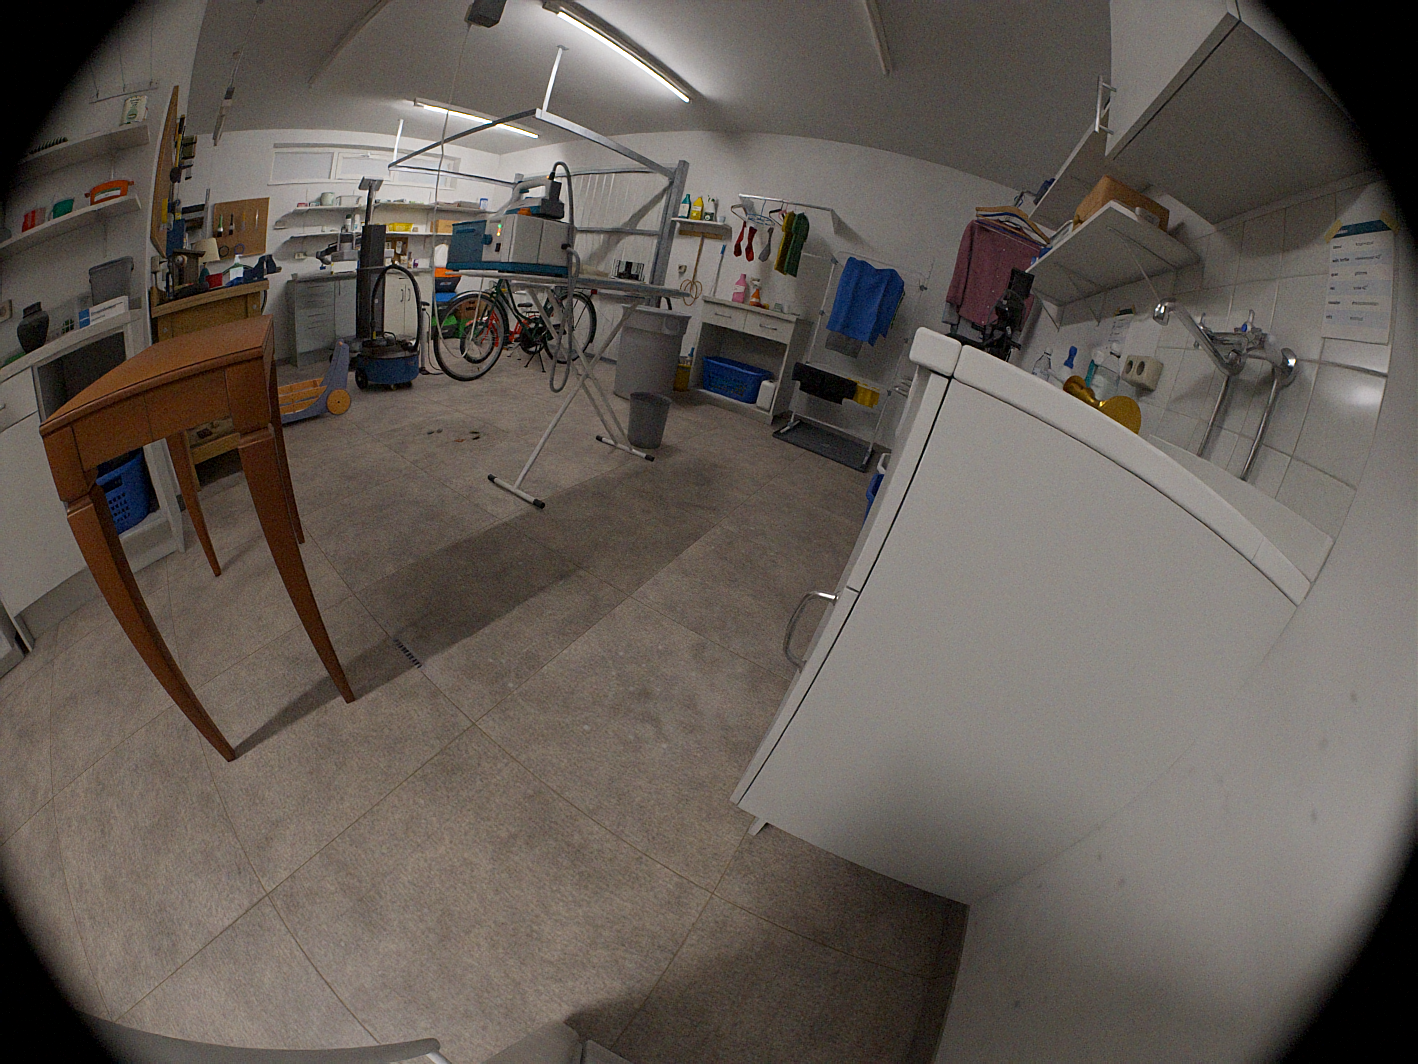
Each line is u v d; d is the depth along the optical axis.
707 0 1.014
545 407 2.714
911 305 2.851
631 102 2.388
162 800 0.326
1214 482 0.360
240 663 0.697
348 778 0.624
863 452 3.367
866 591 0.458
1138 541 0.284
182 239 0.918
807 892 0.667
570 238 1.116
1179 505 0.247
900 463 0.389
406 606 1.062
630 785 0.817
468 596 1.164
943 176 2.249
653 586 1.397
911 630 0.448
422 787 0.677
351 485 1.488
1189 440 0.455
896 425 3.303
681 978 0.499
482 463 1.875
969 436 0.346
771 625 1.351
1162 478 0.250
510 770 0.775
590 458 2.141
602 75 1.915
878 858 0.625
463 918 0.496
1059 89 0.775
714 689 1.089
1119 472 0.277
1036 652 0.379
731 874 0.687
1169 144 0.218
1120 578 0.305
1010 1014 0.272
